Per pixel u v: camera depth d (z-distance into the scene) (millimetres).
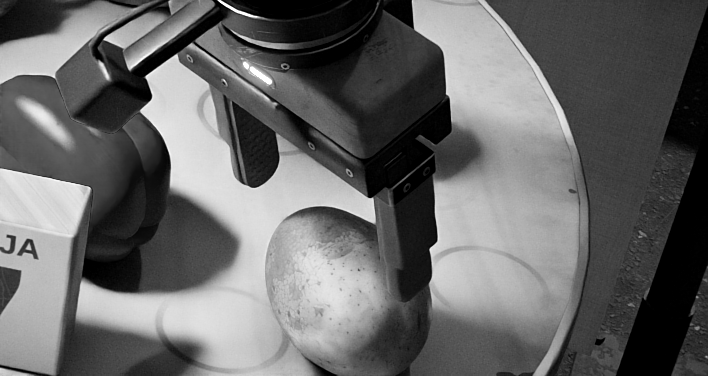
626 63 1910
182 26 711
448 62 1113
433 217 786
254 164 852
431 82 730
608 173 1975
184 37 710
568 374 2107
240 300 900
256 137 842
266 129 845
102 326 866
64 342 824
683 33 1877
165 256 916
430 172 761
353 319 828
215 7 711
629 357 2070
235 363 863
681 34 1878
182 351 863
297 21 700
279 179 985
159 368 850
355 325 827
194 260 918
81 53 706
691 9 1862
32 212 794
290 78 728
